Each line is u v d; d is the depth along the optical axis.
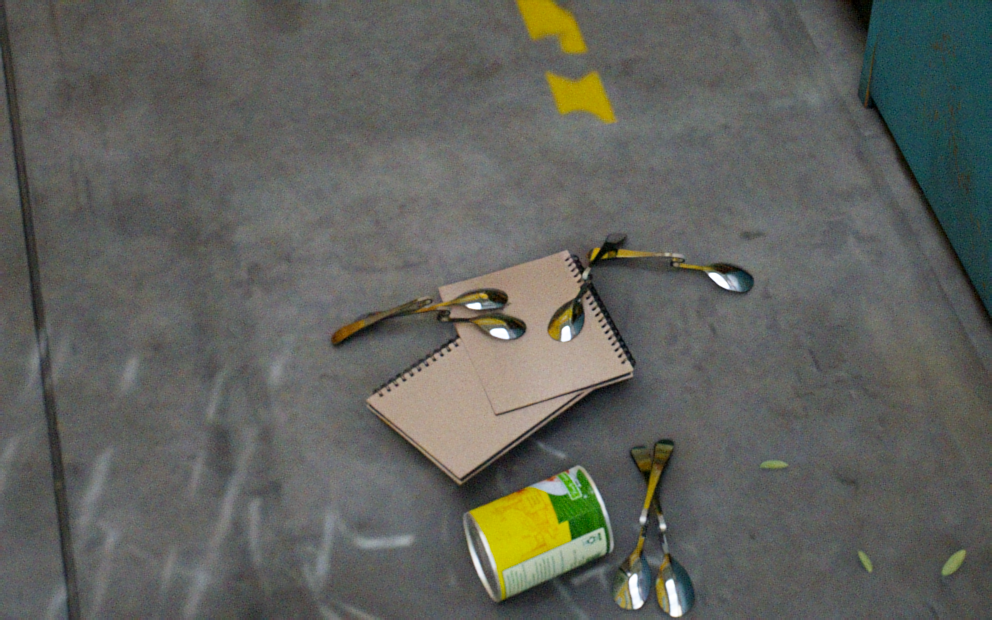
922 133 1.825
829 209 1.871
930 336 1.770
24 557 1.561
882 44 1.881
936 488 1.657
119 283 1.756
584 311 1.733
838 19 2.060
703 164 1.901
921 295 1.803
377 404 1.645
